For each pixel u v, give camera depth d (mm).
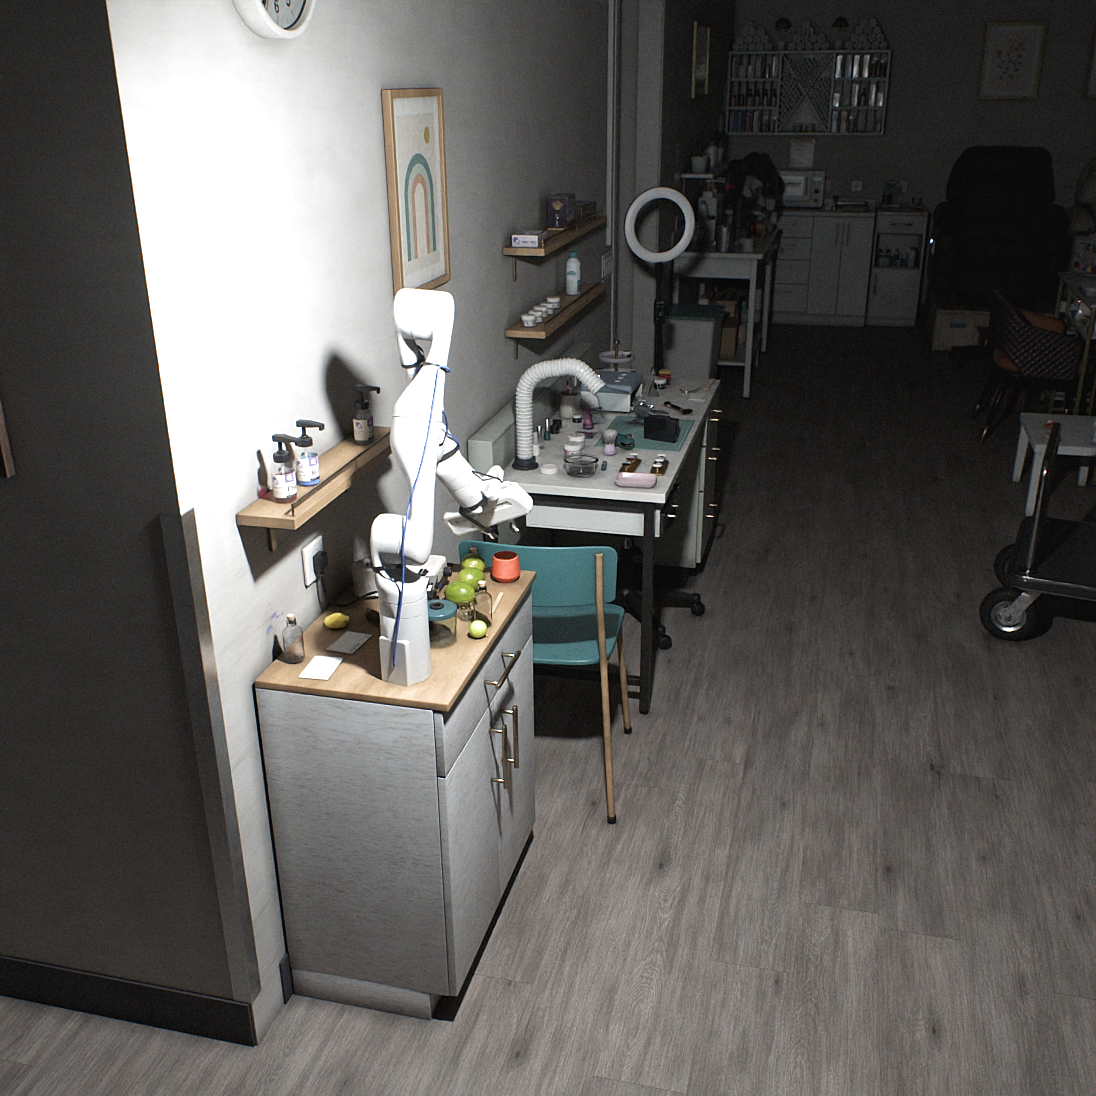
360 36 2434
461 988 2538
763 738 3488
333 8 2301
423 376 2072
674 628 4189
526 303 3889
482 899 2531
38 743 2210
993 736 3490
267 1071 2329
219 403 2012
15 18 1660
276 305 2181
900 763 3356
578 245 4555
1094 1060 2340
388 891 2337
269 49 2070
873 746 3442
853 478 5737
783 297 9194
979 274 8111
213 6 1882
